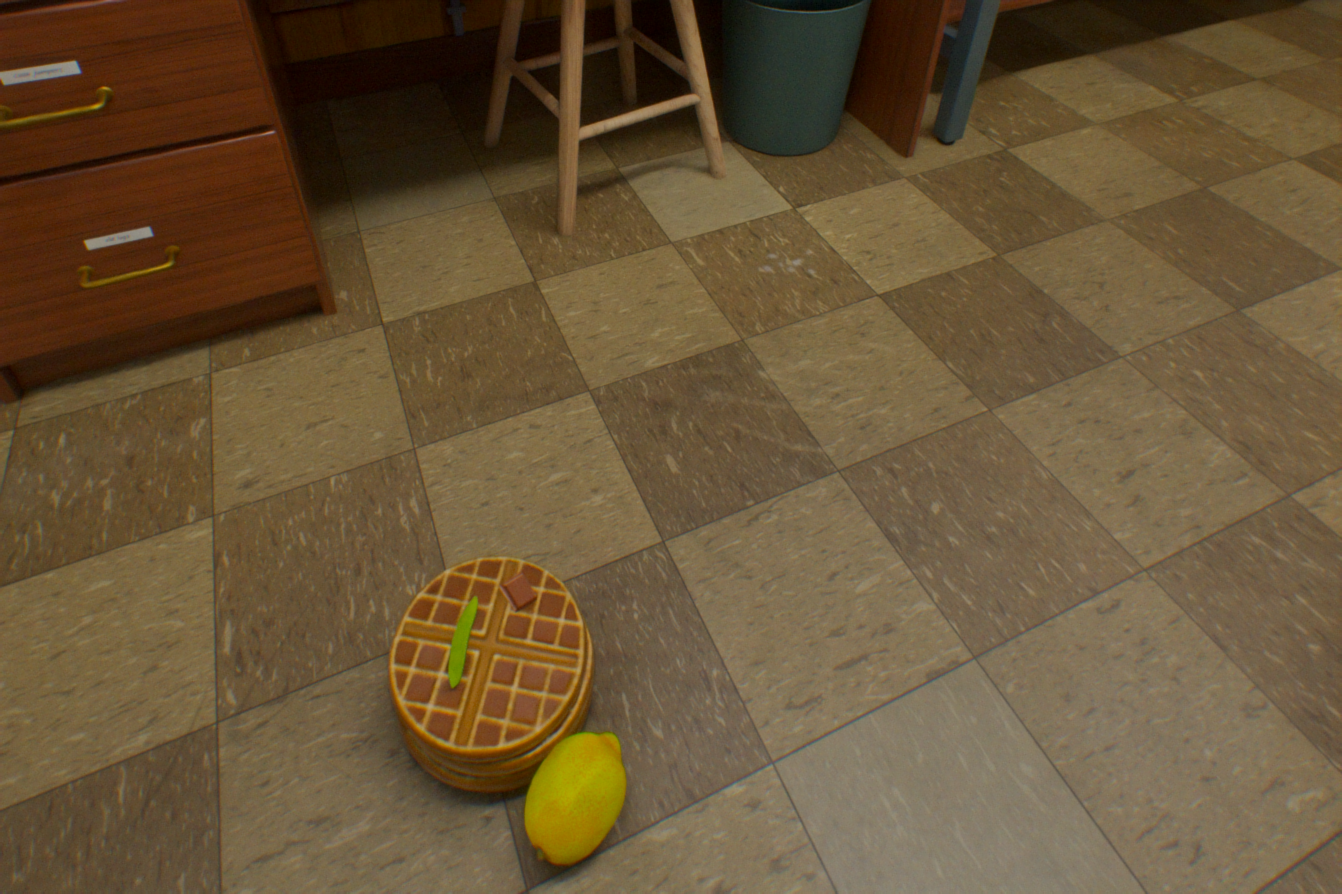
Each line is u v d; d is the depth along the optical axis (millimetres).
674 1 1273
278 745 745
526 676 715
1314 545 897
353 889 663
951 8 1502
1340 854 680
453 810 705
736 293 1217
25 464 985
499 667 719
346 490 955
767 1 1565
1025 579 867
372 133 1579
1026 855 679
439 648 729
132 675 793
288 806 708
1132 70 1771
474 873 671
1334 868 672
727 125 1554
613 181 1448
